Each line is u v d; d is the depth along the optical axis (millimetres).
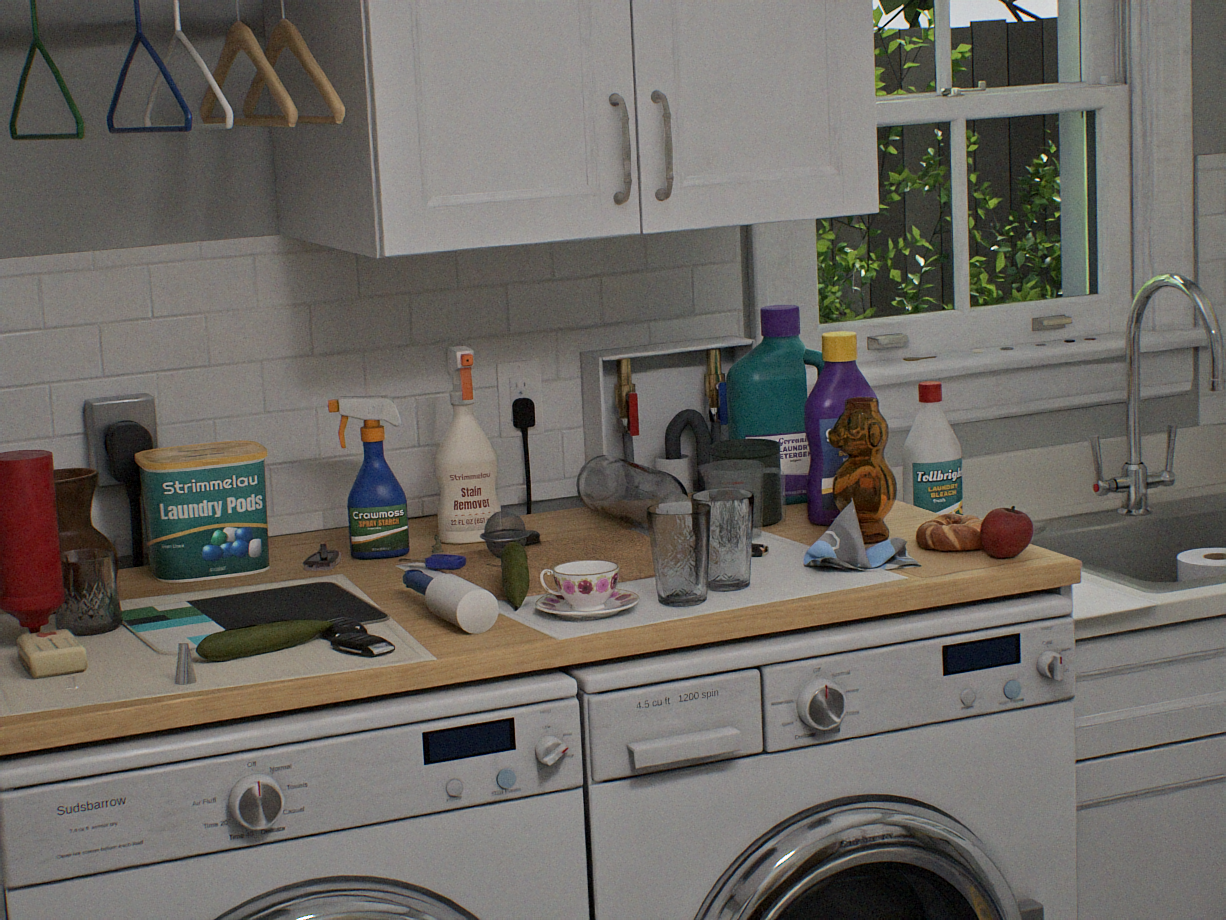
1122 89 4278
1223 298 4375
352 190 3374
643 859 3156
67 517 3349
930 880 3292
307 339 3744
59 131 3566
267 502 3756
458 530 3645
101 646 3174
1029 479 4257
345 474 3797
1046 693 3351
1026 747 3357
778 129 3498
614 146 3397
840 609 3244
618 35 3376
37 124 3553
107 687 2984
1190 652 3681
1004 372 4212
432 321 3816
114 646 3171
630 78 3392
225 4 3632
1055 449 4269
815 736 3222
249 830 2942
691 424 3949
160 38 3603
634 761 3126
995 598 3370
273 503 3760
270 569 3553
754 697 3179
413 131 3284
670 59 3410
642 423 3970
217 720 2940
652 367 3963
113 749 2886
